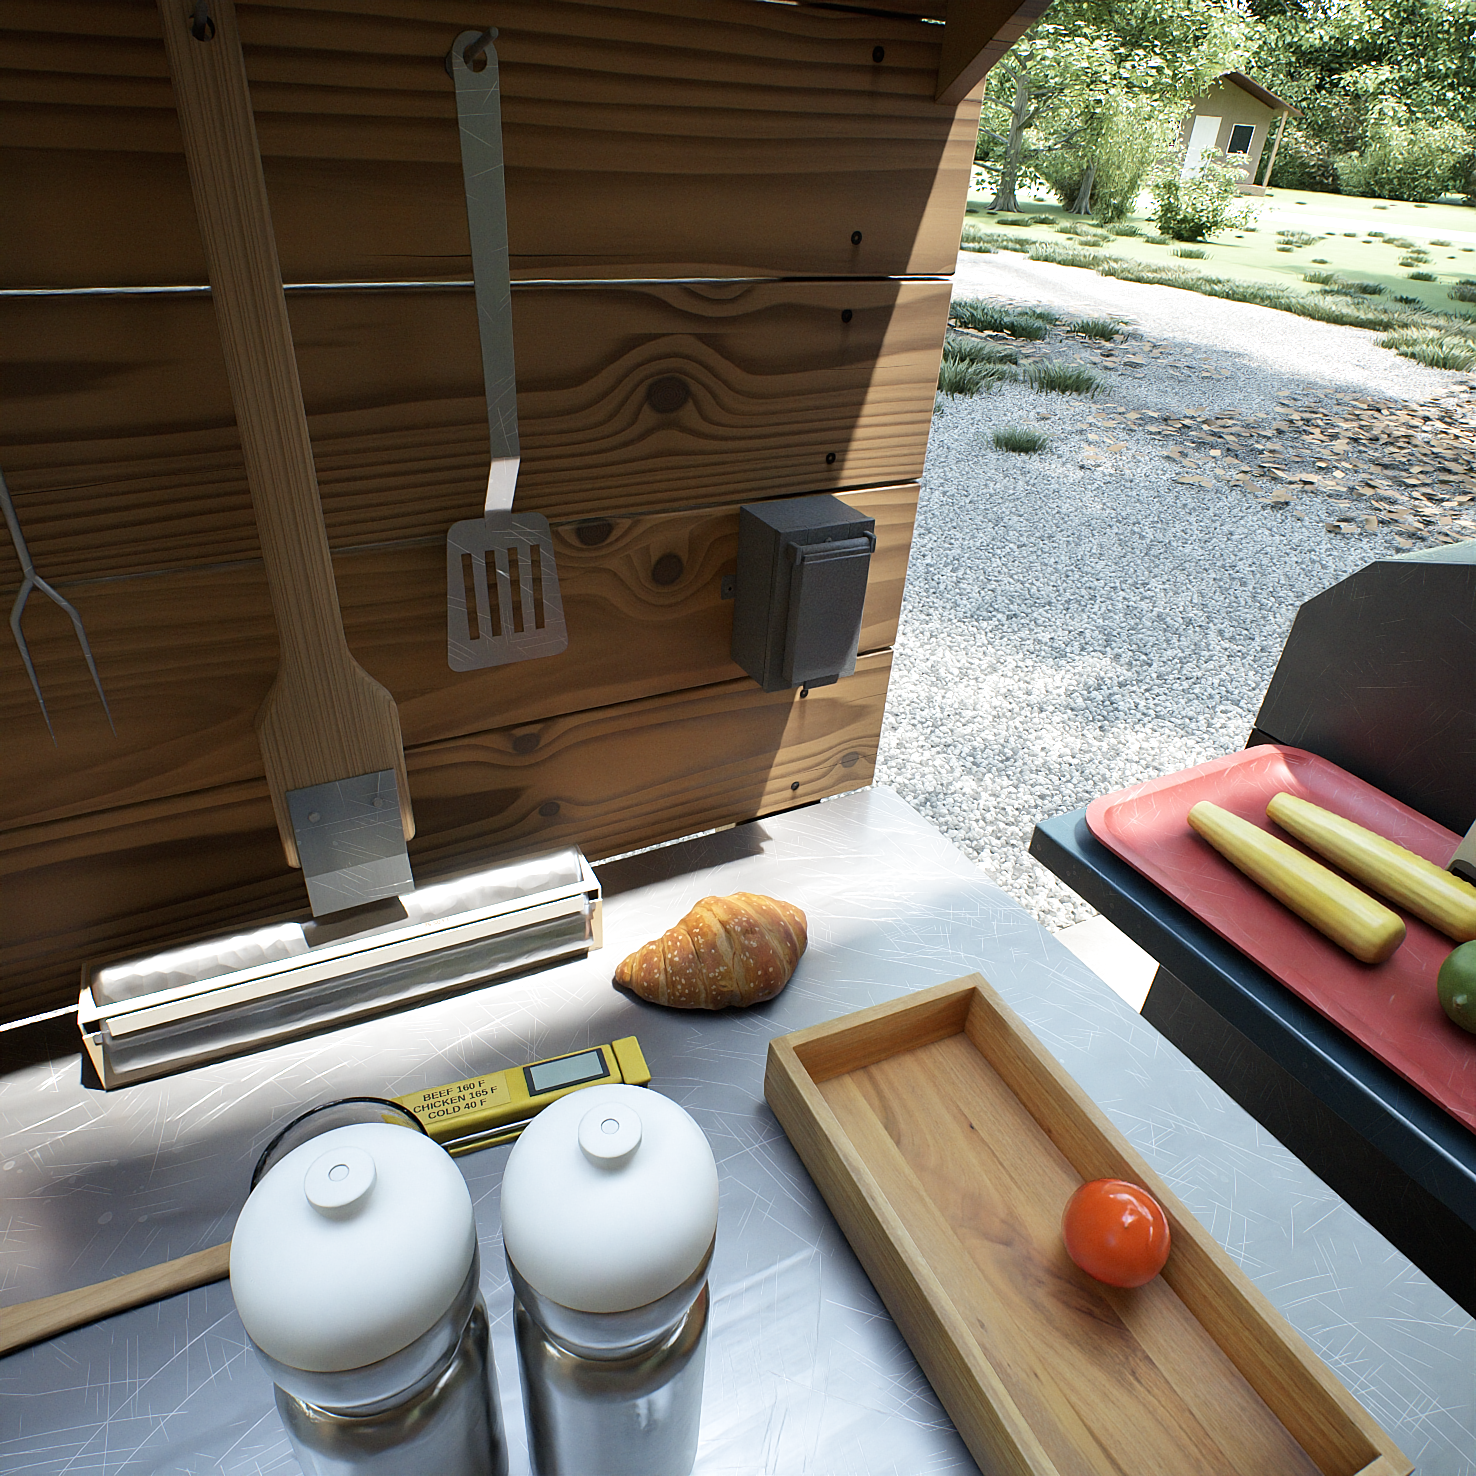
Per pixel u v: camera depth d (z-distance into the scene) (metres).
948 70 0.589
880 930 0.742
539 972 0.686
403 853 0.615
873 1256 0.505
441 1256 0.304
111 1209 0.524
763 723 0.797
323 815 0.578
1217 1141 0.602
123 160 0.439
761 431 0.663
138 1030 0.571
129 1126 0.566
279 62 0.448
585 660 0.688
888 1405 0.467
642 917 0.738
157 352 0.482
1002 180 20.202
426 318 0.532
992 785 2.538
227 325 0.448
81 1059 0.602
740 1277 0.515
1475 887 0.756
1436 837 0.857
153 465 0.505
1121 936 2.081
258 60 0.444
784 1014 0.667
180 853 0.617
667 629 0.707
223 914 0.652
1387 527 4.495
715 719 0.771
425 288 0.525
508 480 0.565
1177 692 3.018
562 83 0.506
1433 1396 0.483
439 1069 0.613
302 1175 0.312
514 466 0.556
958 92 0.600
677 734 0.760
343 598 0.586
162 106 0.437
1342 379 7.397
